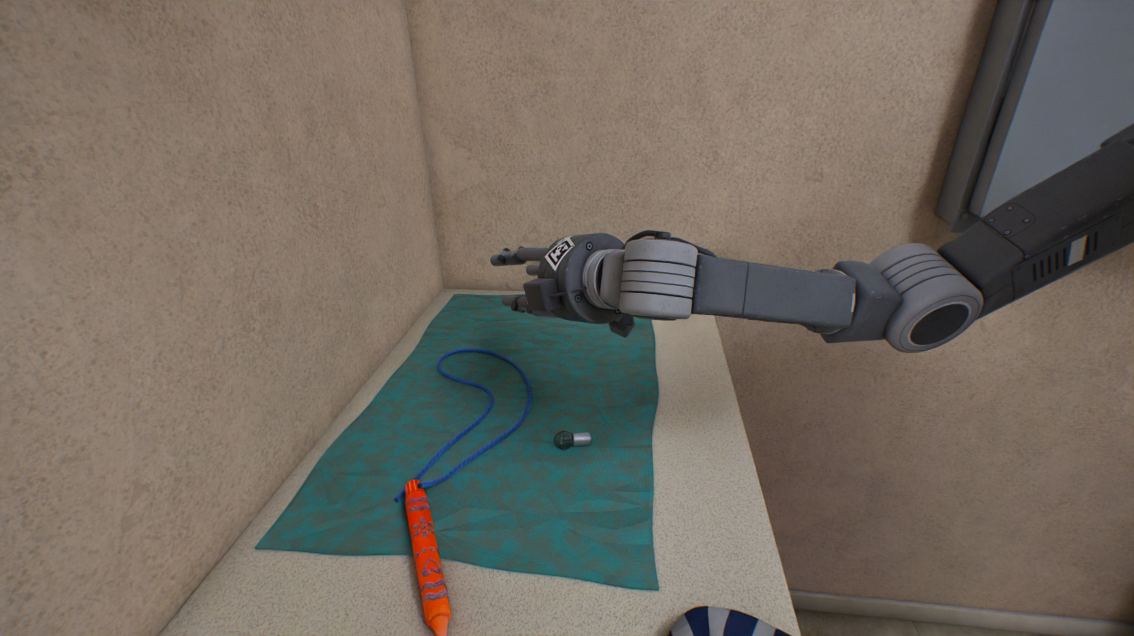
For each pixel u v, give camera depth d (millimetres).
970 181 828
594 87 911
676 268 479
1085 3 682
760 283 508
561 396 756
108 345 406
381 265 843
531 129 956
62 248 371
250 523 565
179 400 473
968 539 1257
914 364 1071
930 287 539
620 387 773
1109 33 693
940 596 1352
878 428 1149
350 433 689
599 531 543
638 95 909
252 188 552
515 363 826
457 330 940
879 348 1065
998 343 1029
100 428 403
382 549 526
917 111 867
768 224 980
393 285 888
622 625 456
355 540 538
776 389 1137
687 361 836
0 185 333
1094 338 1001
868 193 934
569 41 884
